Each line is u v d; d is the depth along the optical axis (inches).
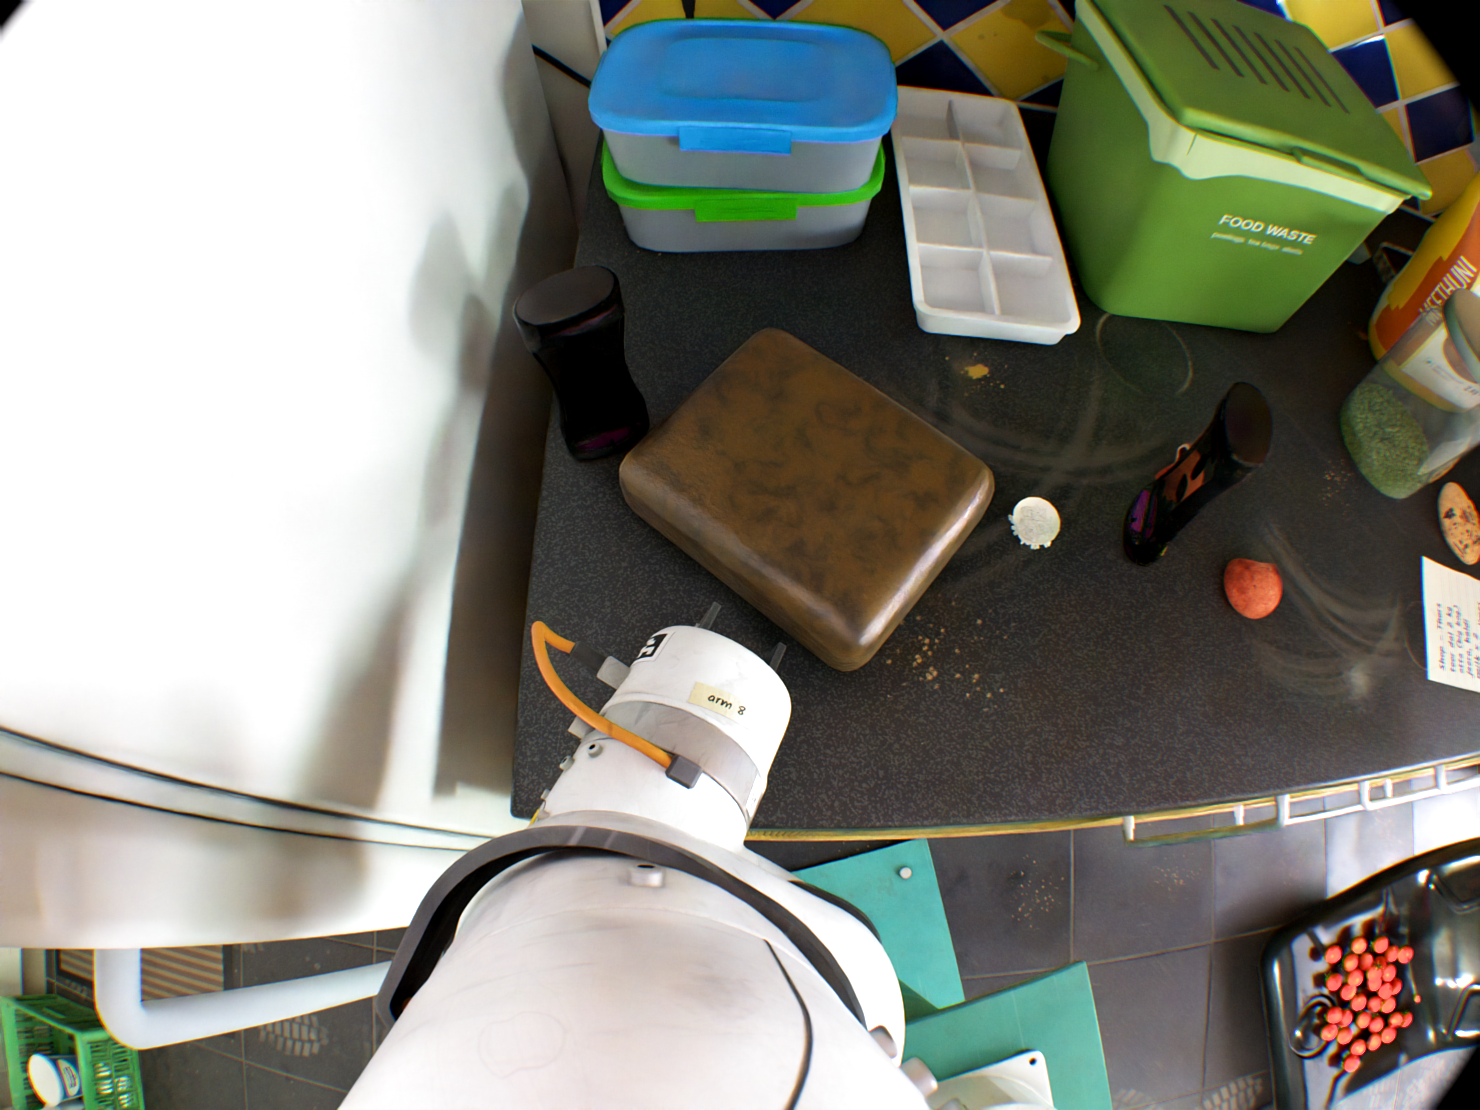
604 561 18.40
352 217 12.35
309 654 11.94
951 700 16.88
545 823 7.64
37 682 5.90
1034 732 16.51
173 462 8.30
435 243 16.32
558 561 18.46
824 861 49.30
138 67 6.04
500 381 21.84
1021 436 19.05
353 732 13.41
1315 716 16.01
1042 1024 16.56
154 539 7.99
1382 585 17.04
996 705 16.78
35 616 5.92
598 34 22.08
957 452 15.82
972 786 16.20
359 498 13.72
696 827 10.98
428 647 17.13
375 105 12.38
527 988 2.94
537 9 21.22
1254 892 45.68
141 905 7.23
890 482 15.60
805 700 17.07
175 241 7.70
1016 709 16.72
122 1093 40.20
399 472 15.45
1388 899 38.55
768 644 17.54
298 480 11.52
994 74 22.68
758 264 21.30
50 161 5.16
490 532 21.48
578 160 28.24
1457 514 17.00
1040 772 16.19
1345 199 13.41
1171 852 47.54
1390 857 44.83
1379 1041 34.90
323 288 11.73
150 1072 43.66
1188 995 43.62
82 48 5.01
